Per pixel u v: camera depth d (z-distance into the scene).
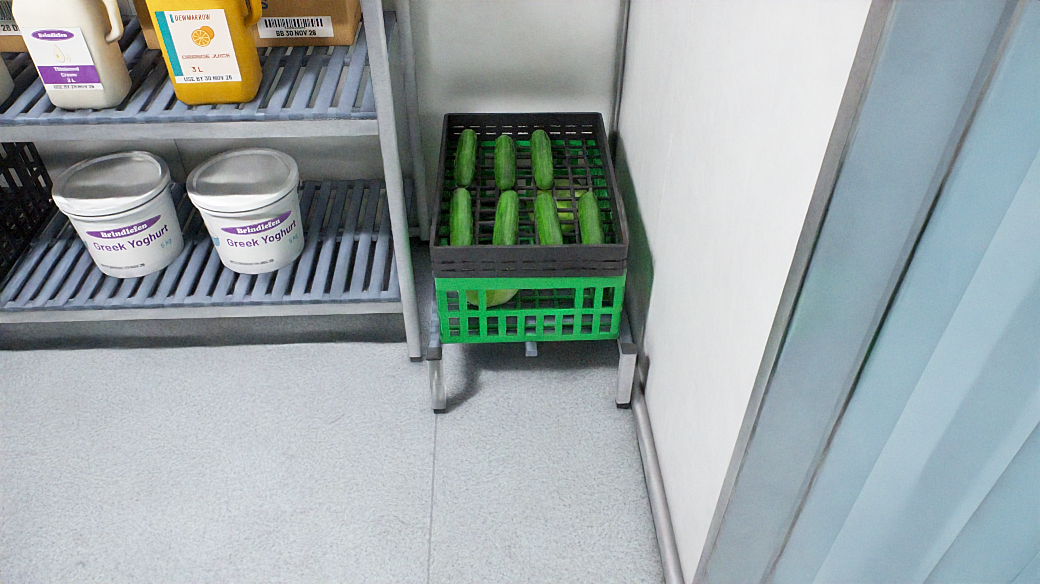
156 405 1.598
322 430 1.552
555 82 1.782
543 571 1.324
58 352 1.712
